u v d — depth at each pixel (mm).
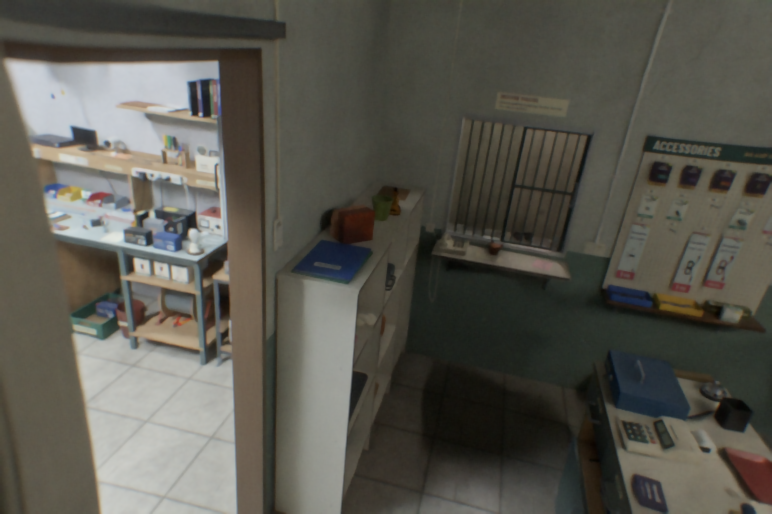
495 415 3202
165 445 2734
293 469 2305
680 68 2676
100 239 3157
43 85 3570
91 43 938
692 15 2587
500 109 2944
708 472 1697
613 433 1808
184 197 3664
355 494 2562
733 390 3287
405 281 3493
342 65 2257
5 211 785
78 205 3625
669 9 2582
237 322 1908
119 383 3139
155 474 2564
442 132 3068
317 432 2185
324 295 1908
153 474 2563
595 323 3320
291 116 1819
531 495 2671
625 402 1912
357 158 2754
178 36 1157
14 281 818
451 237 3315
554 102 2864
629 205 2970
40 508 978
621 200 2988
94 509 1112
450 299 3494
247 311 1878
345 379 2040
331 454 2216
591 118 2856
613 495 1711
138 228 3135
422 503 2554
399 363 3592
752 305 3037
